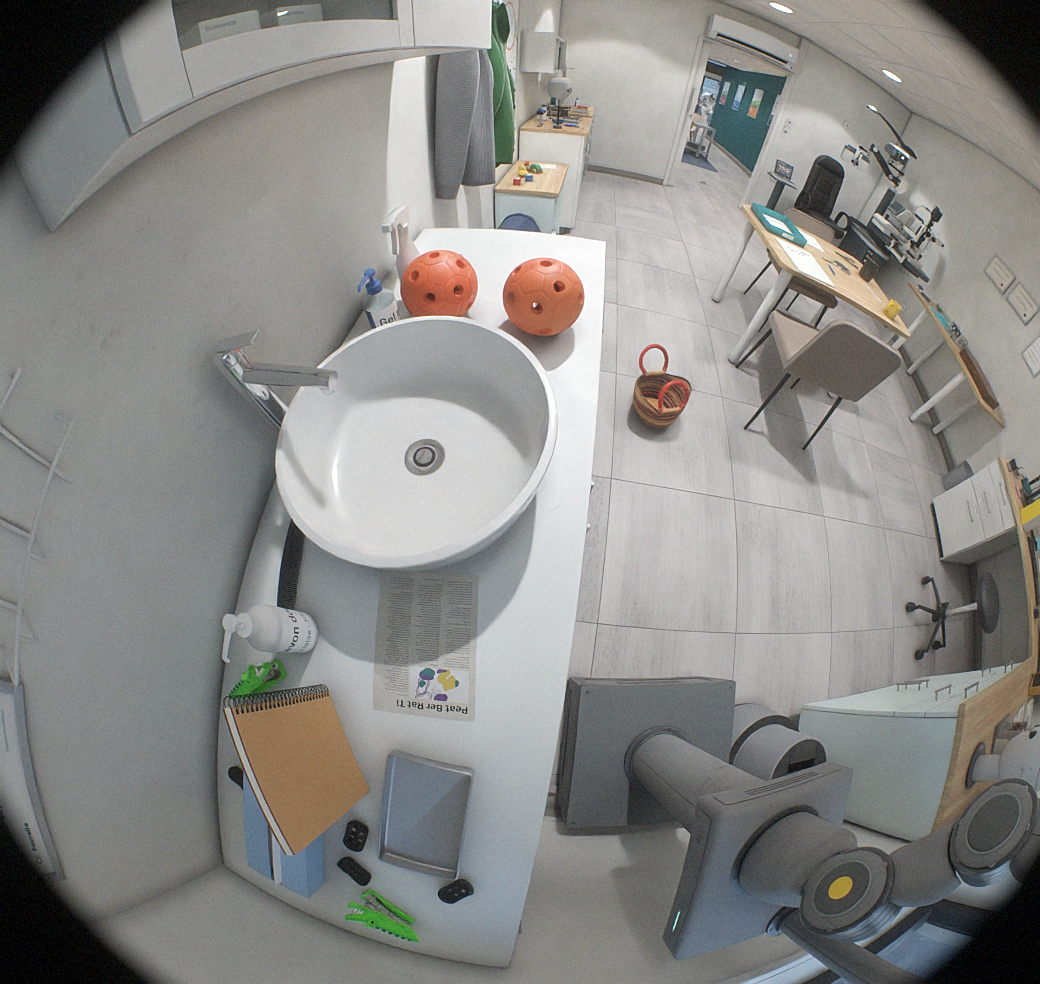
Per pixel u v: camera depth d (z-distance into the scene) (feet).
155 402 0.892
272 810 0.614
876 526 4.784
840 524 4.768
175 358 0.945
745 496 4.881
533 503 1.816
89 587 0.584
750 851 0.854
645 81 6.181
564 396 2.088
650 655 3.983
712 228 8.622
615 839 2.476
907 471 5.368
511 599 1.625
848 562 4.501
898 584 4.335
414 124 1.969
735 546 4.568
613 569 4.398
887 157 4.621
